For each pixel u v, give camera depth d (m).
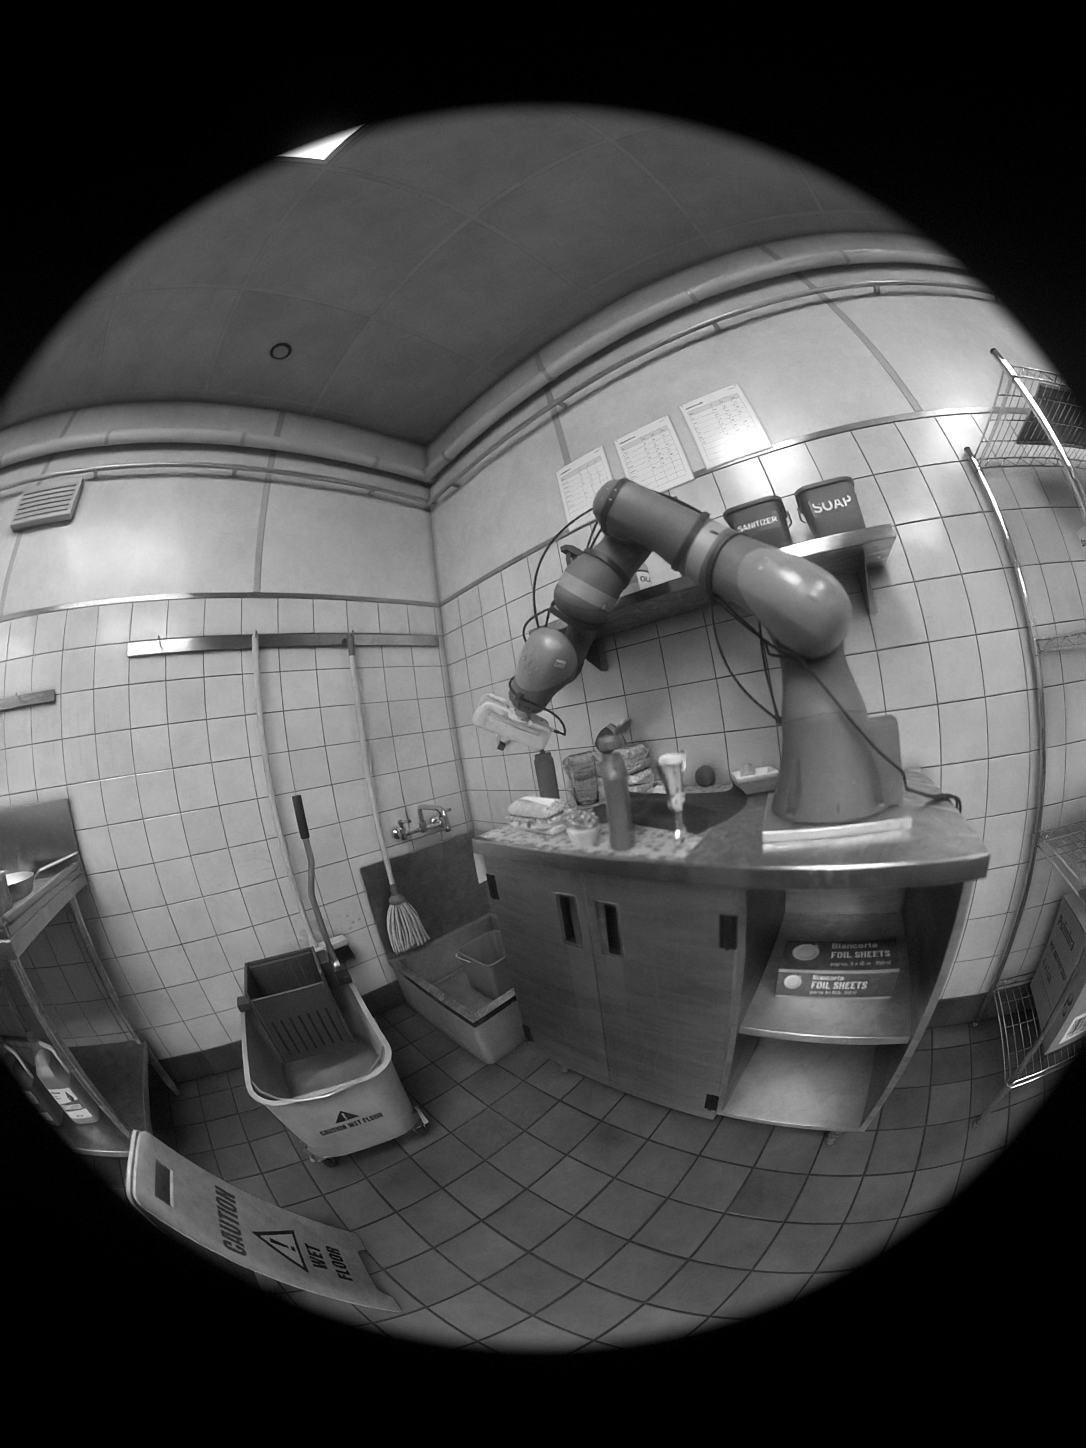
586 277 0.782
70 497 0.453
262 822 1.152
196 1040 0.701
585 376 1.111
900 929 0.584
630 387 1.007
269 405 1.106
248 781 1.131
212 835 0.998
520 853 0.802
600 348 0.997
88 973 0.457
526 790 1.582
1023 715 0.407
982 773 0.510
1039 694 0.351
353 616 1.509
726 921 0.525
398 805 1.581
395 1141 0.625
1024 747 0.407
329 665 1.417
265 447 1.118
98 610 0.691
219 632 1.080
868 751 0.491
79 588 0.609
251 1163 0.348
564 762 1.138
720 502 0.918
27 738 0.449
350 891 1.357
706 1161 0.461
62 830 0.528
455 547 1.728
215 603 1.064
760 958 0.640
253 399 1.017
